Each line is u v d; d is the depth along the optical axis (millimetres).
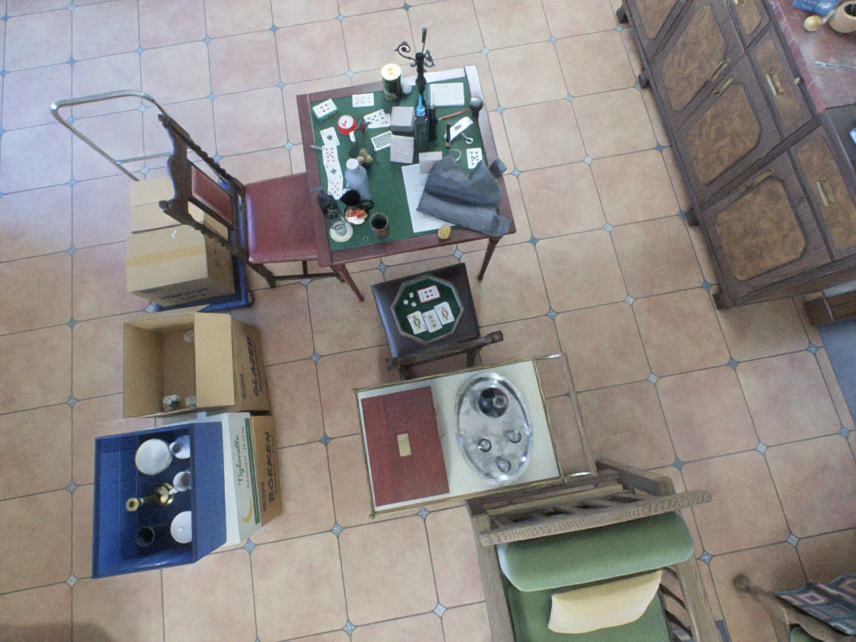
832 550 2022
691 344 2244
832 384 2188
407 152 1636
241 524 1648
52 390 2246
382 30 2707
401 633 1976
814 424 2147
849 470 2098
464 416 1480
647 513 1261
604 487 1836
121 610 2015
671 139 2382
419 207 1611
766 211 1852
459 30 2698
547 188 2452
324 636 1978
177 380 1908
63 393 2241
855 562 2009
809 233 1680
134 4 2783
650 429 2155
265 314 2316
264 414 2201
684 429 2152
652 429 2154
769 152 1795
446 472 1442
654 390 2196
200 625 1996
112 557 1468
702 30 2023
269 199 1947
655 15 2328
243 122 2578
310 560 2049
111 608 2018
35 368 2272
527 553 1314
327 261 1603
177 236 1949
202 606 2013
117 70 2674
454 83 1755
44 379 2259
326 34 2708
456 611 1992
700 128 2149
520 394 1476
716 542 2037
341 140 1714
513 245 2380
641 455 2128
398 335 1800
